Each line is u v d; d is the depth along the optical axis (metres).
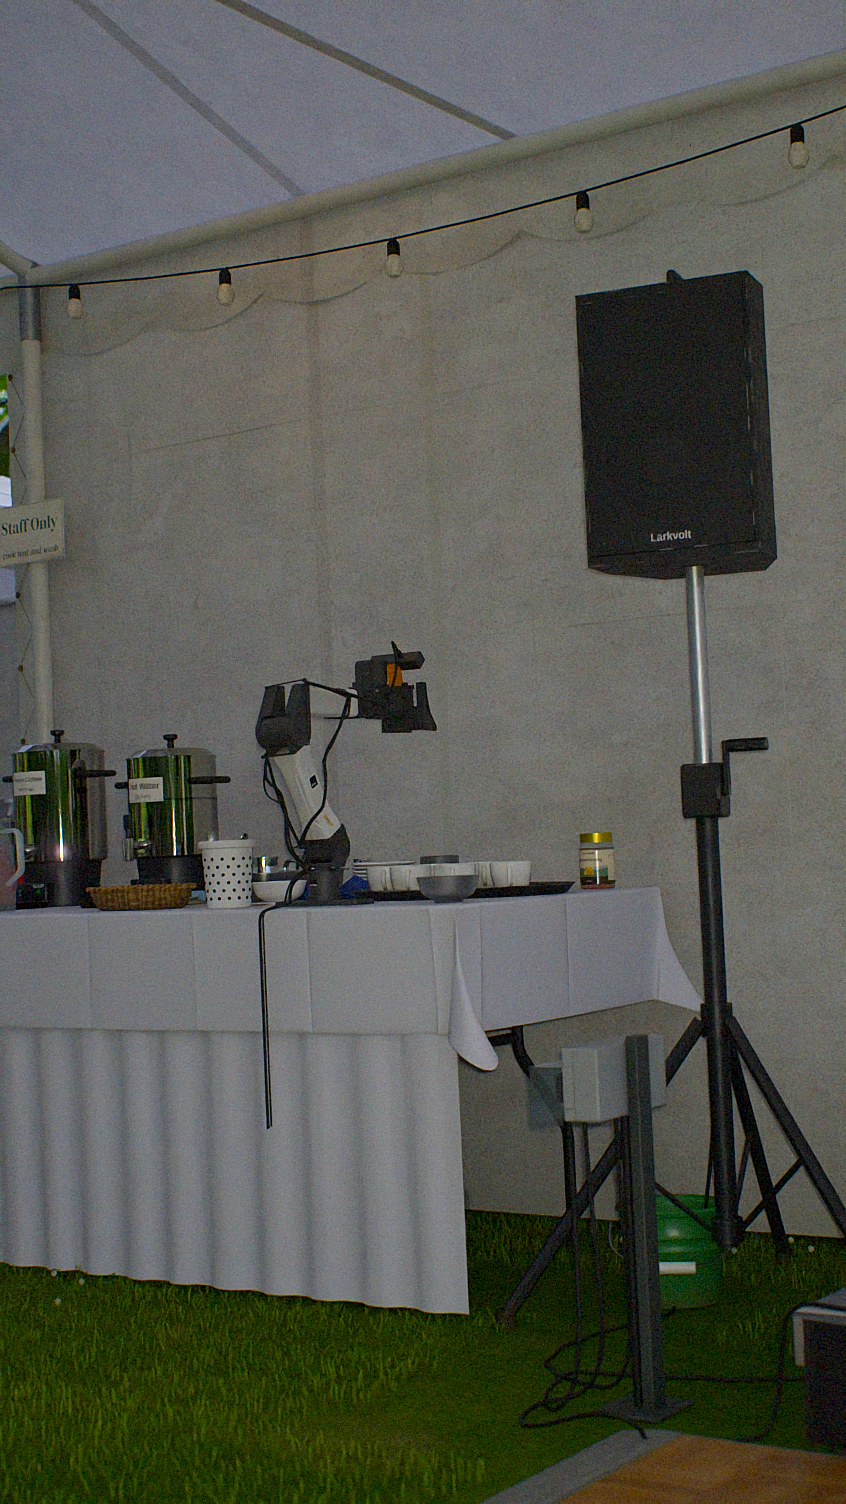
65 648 5.597
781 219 4.414
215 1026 4.112
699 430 3.712
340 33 4.499
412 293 4.961
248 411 5.239
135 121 4.927
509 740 4.787
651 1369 3.148
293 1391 3.380
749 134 4.446
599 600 4.658
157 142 4.997
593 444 3.788
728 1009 3.801
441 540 4.901
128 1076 4.260
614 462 3.772
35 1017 4.395
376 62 4.577
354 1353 3.569
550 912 4.053
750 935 4.432
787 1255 4.166
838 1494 2.704
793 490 4.389
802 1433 3.021
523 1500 2.734
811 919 4.356
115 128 4.967
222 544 5.288
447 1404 3.261
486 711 4.822
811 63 4.301
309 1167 3.991
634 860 4.602
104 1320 3.910
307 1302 4.036
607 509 3.775
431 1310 3.822
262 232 5.212
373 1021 3.898
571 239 4.699
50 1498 2.831
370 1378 3.440
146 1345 3.688
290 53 4.590
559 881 4.397
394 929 3.866
